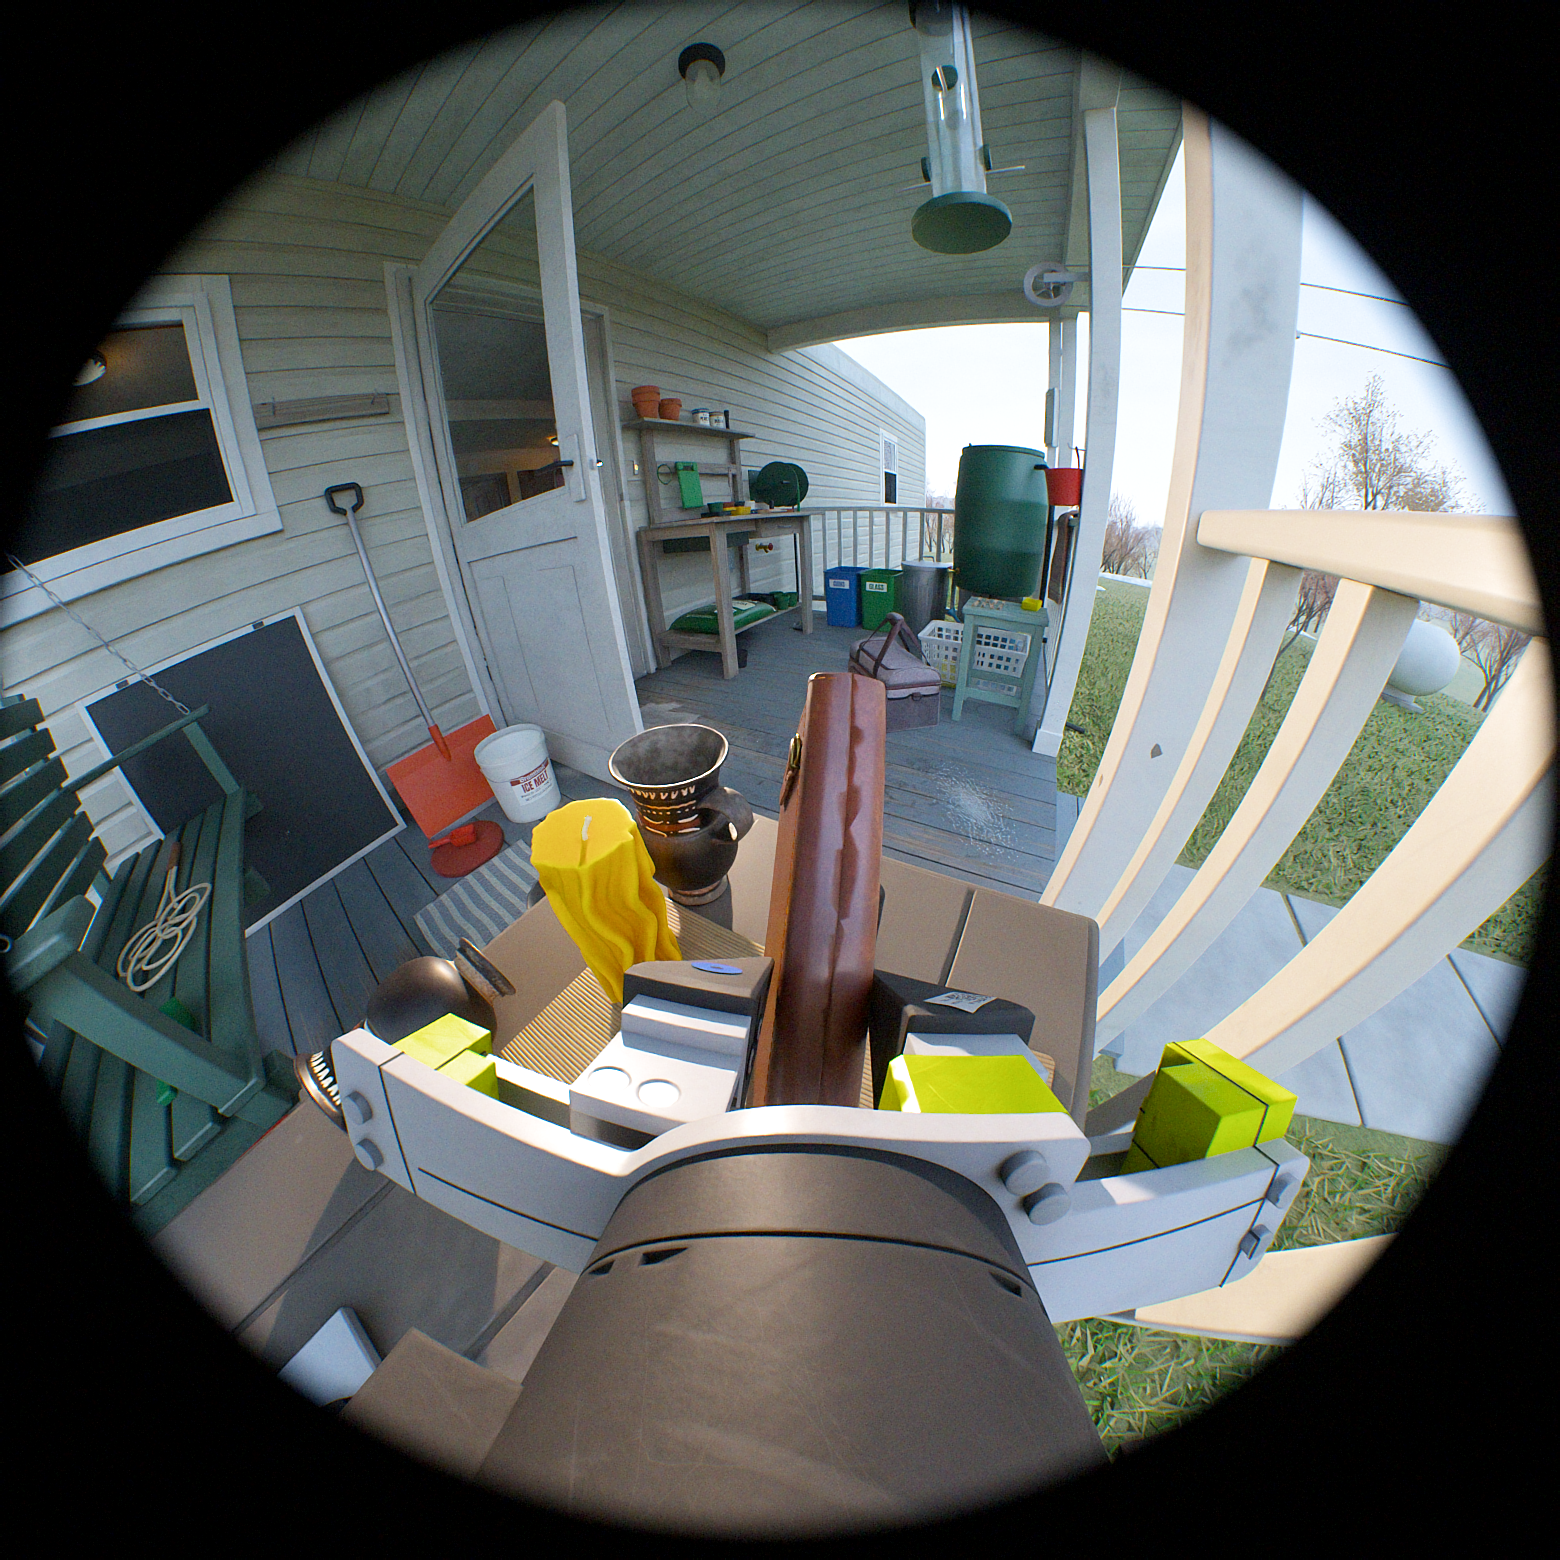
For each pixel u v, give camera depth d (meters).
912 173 0.825
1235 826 0.210
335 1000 0.731
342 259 0.584
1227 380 0.205
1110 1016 0.319
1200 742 0.288
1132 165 0.521
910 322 1.984
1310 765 0.152
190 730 0.622
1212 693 0.276
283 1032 0.625
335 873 1.116
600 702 1.303
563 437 0.848
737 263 1.513
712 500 2.588
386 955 0.870
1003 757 1.522
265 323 0.521
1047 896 0.659
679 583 2.568
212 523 0.636
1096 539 1.070
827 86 0.483
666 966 0.087
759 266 1.554
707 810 0.312
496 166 0.457
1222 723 0.264
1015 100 0.430
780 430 2.975
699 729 0.340
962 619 2.507
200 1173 0.160
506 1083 0.061
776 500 2.871
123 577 0.469
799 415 3.110
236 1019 0.271
